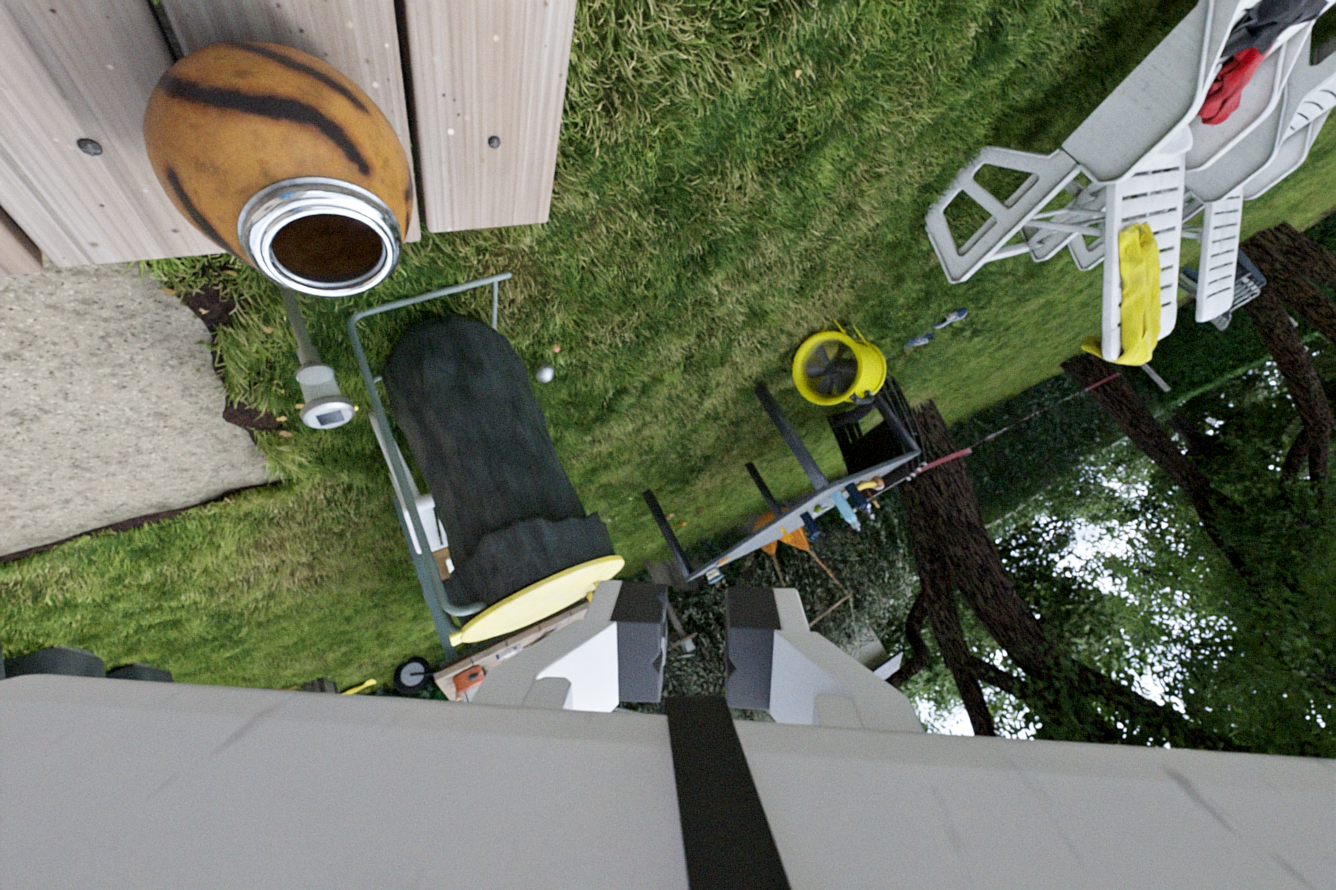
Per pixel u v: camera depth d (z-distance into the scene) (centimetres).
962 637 613.0
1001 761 5.6
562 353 180.3
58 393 108.2
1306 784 5.4
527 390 136.7
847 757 5.6
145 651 226.9
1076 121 206.9
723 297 201.0
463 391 122.1
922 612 627.8
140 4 18.8
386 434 114.0
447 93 26.0
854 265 226.7
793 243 187.0
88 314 97.6
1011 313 459.5
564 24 25.8
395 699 6.6
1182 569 983.1
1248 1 138.4
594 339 178.3
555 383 200.3
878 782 5.4
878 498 961.2
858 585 806.4
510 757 5.6
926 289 301.5
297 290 21.1
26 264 23.8
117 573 165.5
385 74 24.1
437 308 138.5
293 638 301.8
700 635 715.1
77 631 187.0
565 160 118.2
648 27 98.0
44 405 109.0
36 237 23.2
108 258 25.2
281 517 186.6
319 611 279.7
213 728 6.0
